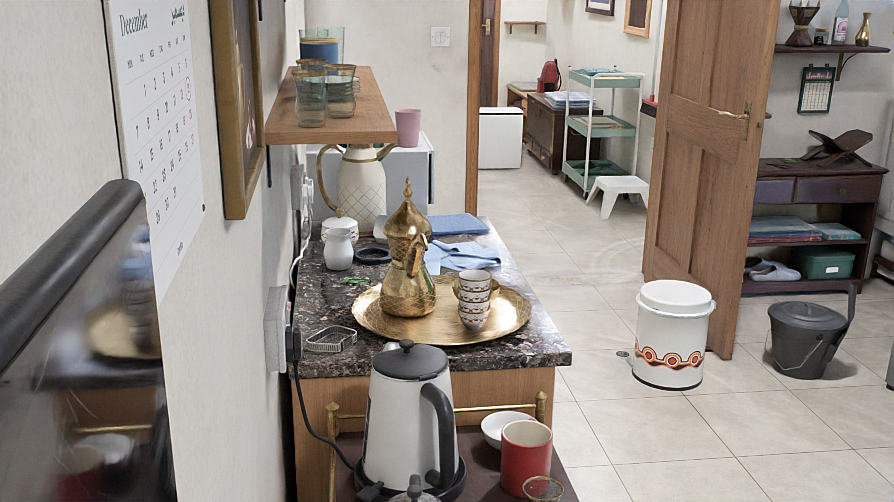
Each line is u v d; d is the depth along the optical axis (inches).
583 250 191.48
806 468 108.33
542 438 52.98
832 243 162.98
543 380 61.32
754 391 128.06
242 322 39.01
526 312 66.14
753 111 124.84
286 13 85.62
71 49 14.66
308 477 61.40
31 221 12.49
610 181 220.32
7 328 5.45
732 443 113.85
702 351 127.77
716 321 139.22
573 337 146.04
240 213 33.57
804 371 131.24
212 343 29.72
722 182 136.75
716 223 139.36
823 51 153.17
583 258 186.16
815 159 165.48
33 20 12.83
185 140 24.61
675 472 107.08
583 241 197.83
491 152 265.36
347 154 84.29
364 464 51.59
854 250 168.00
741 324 152.38
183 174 24.13
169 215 21.93
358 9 147.60
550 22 321.93
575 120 243.47
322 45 67.94
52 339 6.09
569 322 152.24
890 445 113.88
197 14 28.59
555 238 199.76
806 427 118.11
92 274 7.12
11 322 5.53
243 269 40.07
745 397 126.22
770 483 105.04
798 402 124.96
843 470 108.00
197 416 26.21
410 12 148.91
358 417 58.09
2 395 5.16
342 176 84.41
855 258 167.76
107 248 7.61
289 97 65.65
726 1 133.48
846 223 170.38
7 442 5.22
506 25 326.15
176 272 23.52
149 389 9.10
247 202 34.64
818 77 162.33
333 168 91.96
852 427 118.27
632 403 124.02
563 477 53.83
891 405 124.45
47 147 13.28
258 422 44.97
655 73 213.86
